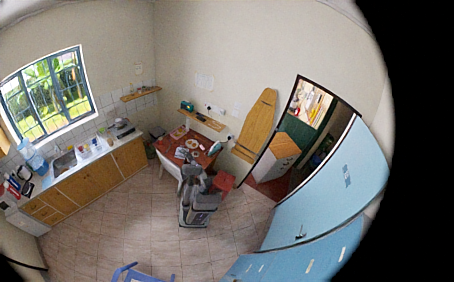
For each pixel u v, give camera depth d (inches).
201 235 55.99
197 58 59.97
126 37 60.13
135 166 83.58
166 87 87.28
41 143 47.78
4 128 24.41
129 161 77.16
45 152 49.41
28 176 36.18
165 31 64.27
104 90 66.90
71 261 28.98
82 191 56.65
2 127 23.13
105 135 70.80
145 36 68.02
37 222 31.03
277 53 33.54
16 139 32.86
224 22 41.13
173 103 89.68
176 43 63.82
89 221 55.73
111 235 51.92
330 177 23.22
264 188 77.01
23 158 37.16
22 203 24.49
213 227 59.49
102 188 68.39
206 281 32.30
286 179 79.74
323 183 26.22
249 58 42.61
